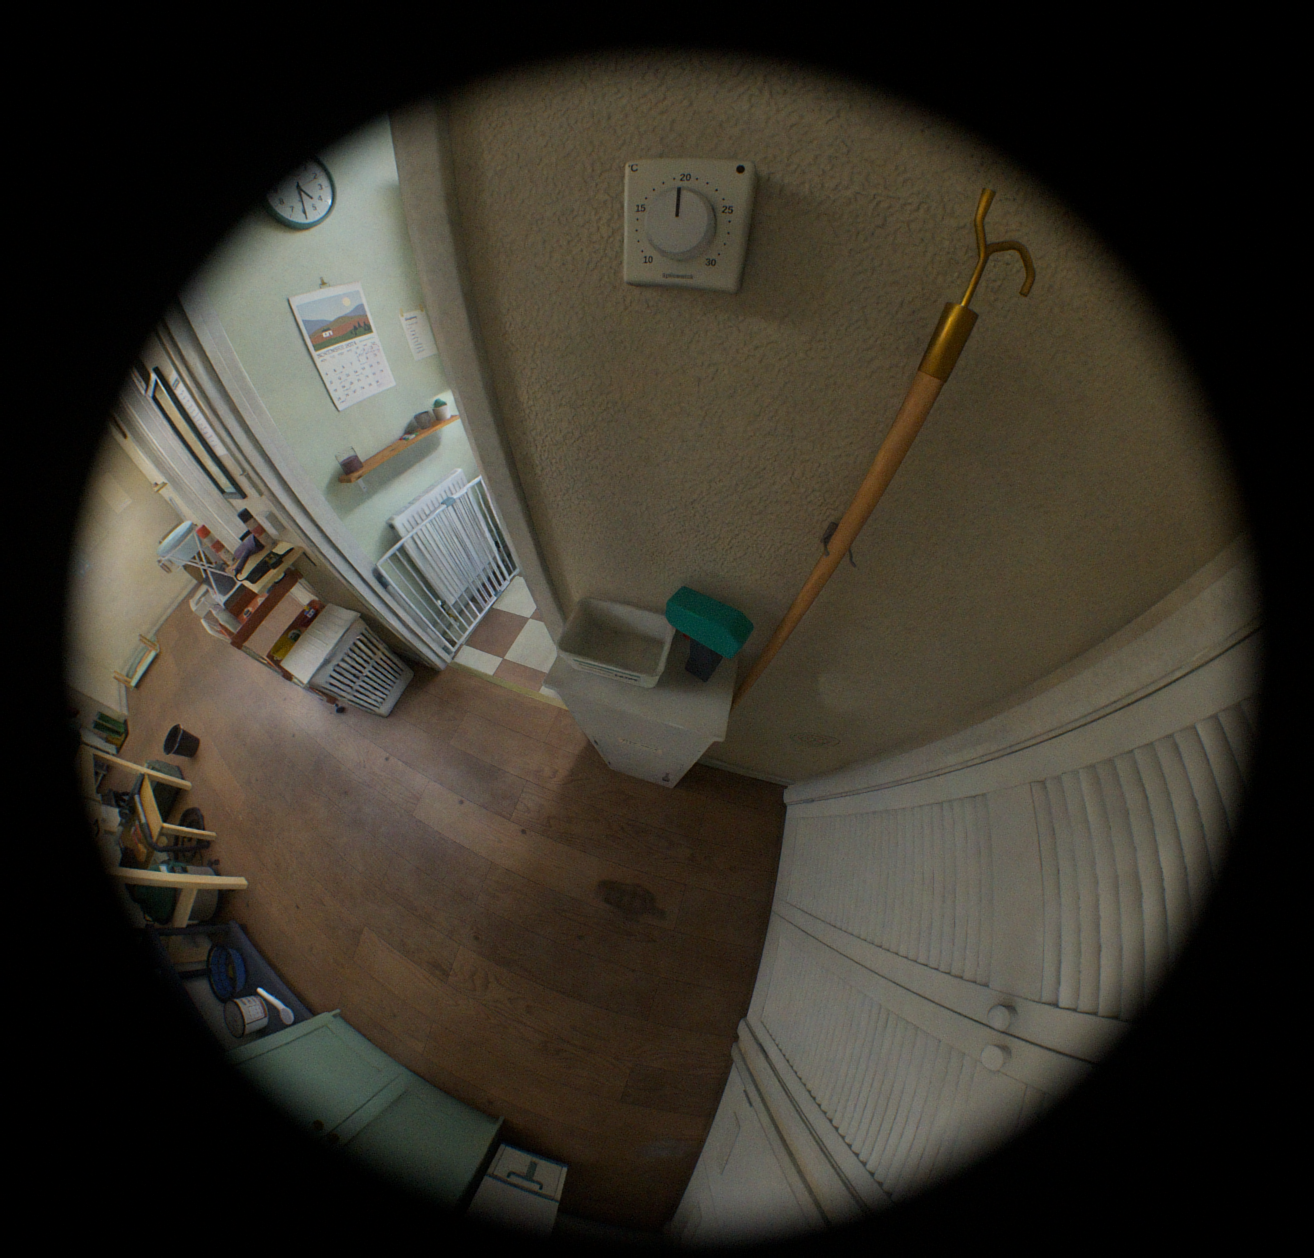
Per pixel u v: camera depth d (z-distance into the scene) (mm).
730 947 888
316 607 1121
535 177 85
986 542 225
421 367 889
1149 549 120
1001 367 114
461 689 1411
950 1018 213
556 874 1006
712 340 180
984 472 179
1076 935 133
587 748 1307
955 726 493
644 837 1116
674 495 311
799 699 602
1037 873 225
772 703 651
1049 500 162
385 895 837
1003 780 345
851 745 729
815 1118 251
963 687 408
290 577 844
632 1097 528
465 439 1310
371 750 1171
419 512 1142
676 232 103
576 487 333
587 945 868
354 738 1188
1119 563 152
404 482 1073
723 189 81
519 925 879
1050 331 75
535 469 323
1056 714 274
